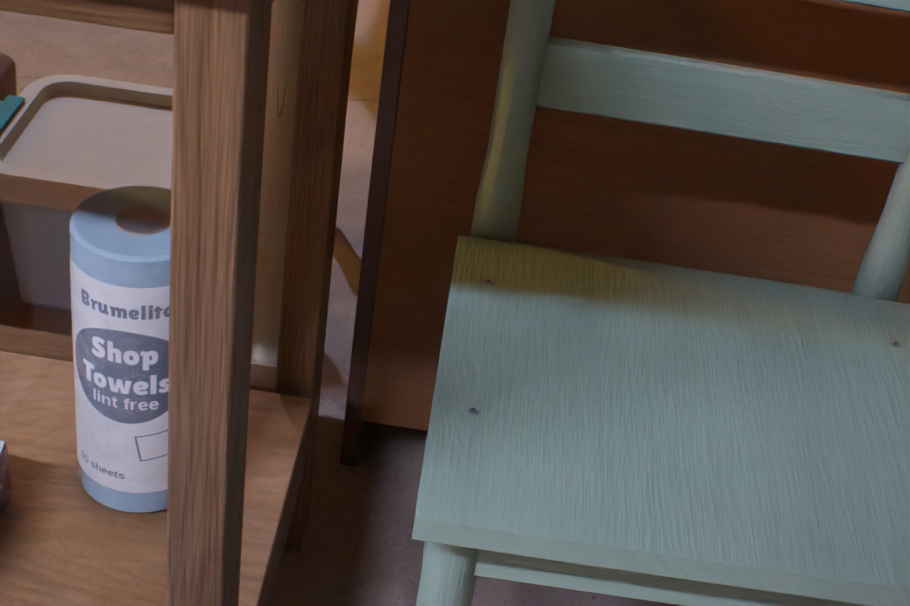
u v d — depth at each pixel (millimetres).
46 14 699
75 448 1263
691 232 1408
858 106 1130
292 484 1291
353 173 2165
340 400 1715
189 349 801
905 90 1303
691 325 1141
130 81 2317
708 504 965
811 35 1279
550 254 1200
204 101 709
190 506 871
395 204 1416
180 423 833
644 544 925
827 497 987
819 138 1149
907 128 1138
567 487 961
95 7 695
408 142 1374
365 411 1572
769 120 1144
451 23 1300
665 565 924
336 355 1787
